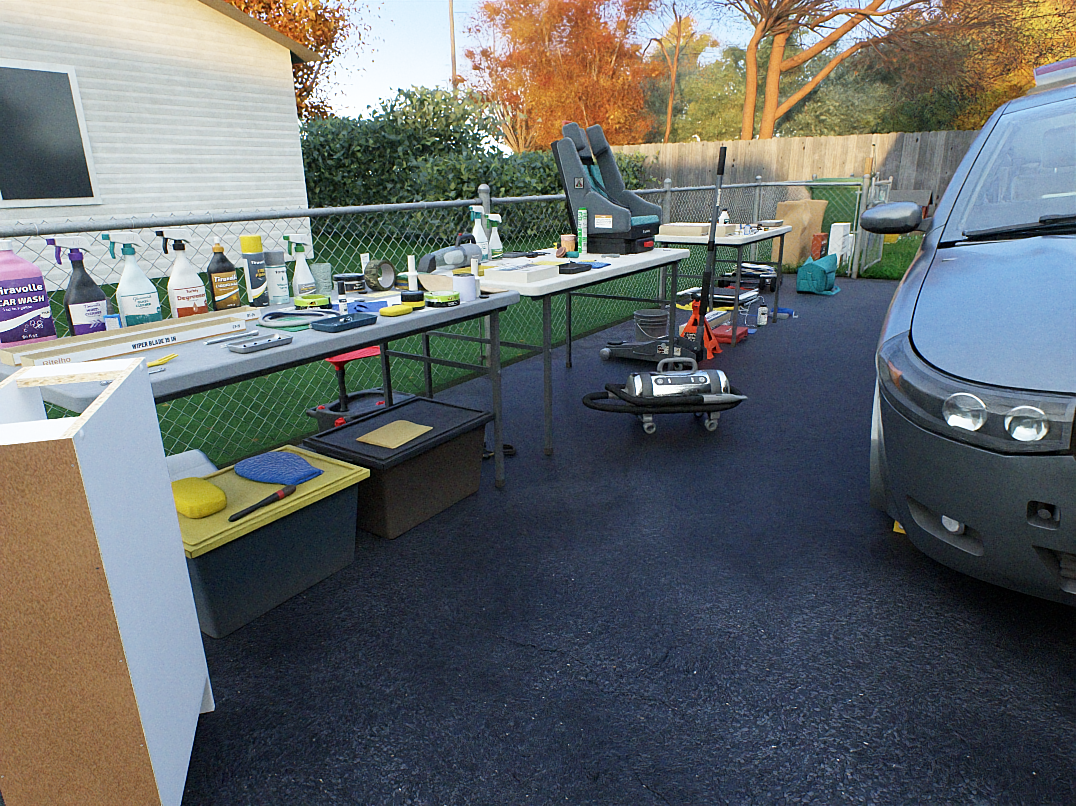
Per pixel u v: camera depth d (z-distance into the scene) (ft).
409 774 4.548
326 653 5.725
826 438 10.137
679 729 4.876
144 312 6.449
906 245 32.164
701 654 5.632
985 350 5.596
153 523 4.086
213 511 5.921
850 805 4.268
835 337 16.279
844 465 9.196
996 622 5.962
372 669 5.529
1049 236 7.169
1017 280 6.417
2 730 3.268
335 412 9.907
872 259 26.206
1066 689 5.183
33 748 3.338
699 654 5.633
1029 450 5.024
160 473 4.375
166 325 6.104
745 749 4.697
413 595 6.501
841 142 46.742
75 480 3.042
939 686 5.237
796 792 4.364
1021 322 5.720
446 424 8.038
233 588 5.885
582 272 9.745
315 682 5.397
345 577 6.815
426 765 4.615
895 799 4.303
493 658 5.630
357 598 6.470
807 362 14.191
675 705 5.097
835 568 6.816
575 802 4.323
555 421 11.043
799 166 48.614
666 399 10.190
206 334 6.037
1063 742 4.707
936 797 4.312
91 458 3.185
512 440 10.280
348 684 5.369
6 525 3.011
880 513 7.893
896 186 45.609
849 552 7.098
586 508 8.138
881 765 4.551
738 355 14.832
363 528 7.704
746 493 8.445
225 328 6.175
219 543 5.573
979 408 5.339
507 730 4.895
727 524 7.708
